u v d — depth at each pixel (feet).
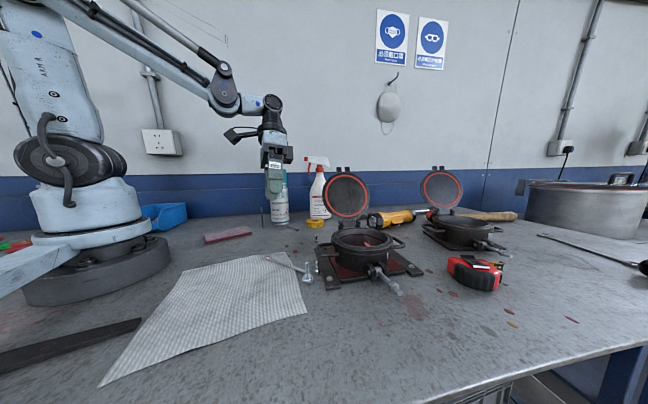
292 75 2.451
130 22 2.017
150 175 2.332
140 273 1.051
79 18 0.890
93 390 0.545
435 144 3.156
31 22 0.889
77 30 1.950
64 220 0.900
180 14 2.088
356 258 1.034
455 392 0.519
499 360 0.598
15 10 0.869
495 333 0.691
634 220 2.299
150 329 0.728
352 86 2.653
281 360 0.599
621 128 4.074
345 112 2.704
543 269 1.119
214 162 2.449
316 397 0.504
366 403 0.490
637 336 0.699
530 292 0.915
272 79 2.408
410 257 1.271
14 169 2.056
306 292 0.923
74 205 0.901
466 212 2.544
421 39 2.732
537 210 2.798
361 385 0.529
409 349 0.629
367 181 3.008
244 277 1.058
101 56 2.019
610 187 2.701
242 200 2.527
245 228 1.861
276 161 1.210
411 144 3.053
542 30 3.171
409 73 2.805
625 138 4.165
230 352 0.630
